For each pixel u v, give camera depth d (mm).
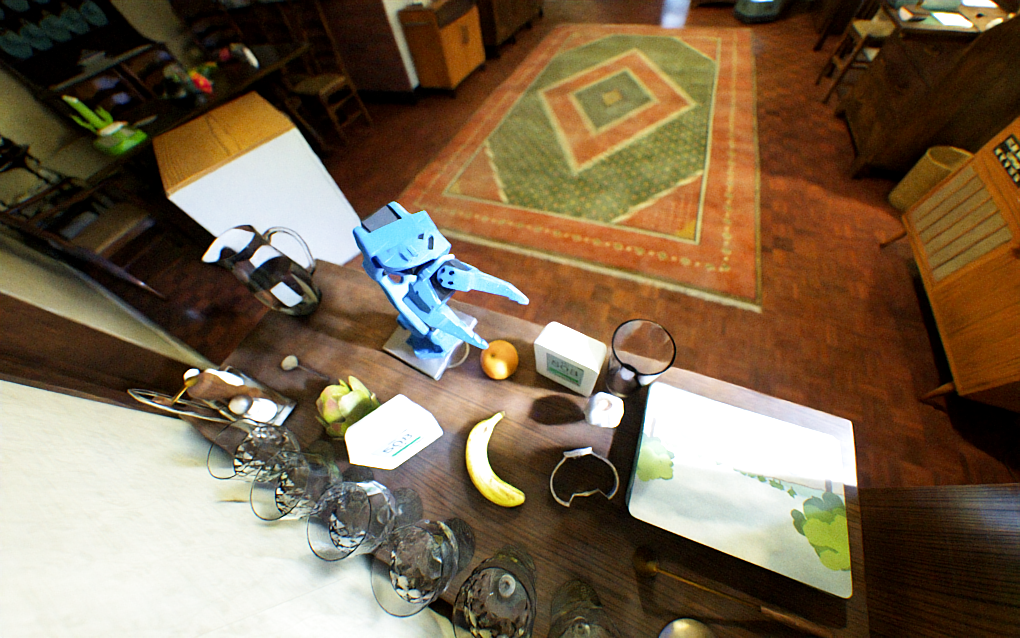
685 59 2947
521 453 491
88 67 2251
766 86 2529
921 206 1329
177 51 2825
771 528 377
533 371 561
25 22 2012
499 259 1790
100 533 261
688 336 1408
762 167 1970
